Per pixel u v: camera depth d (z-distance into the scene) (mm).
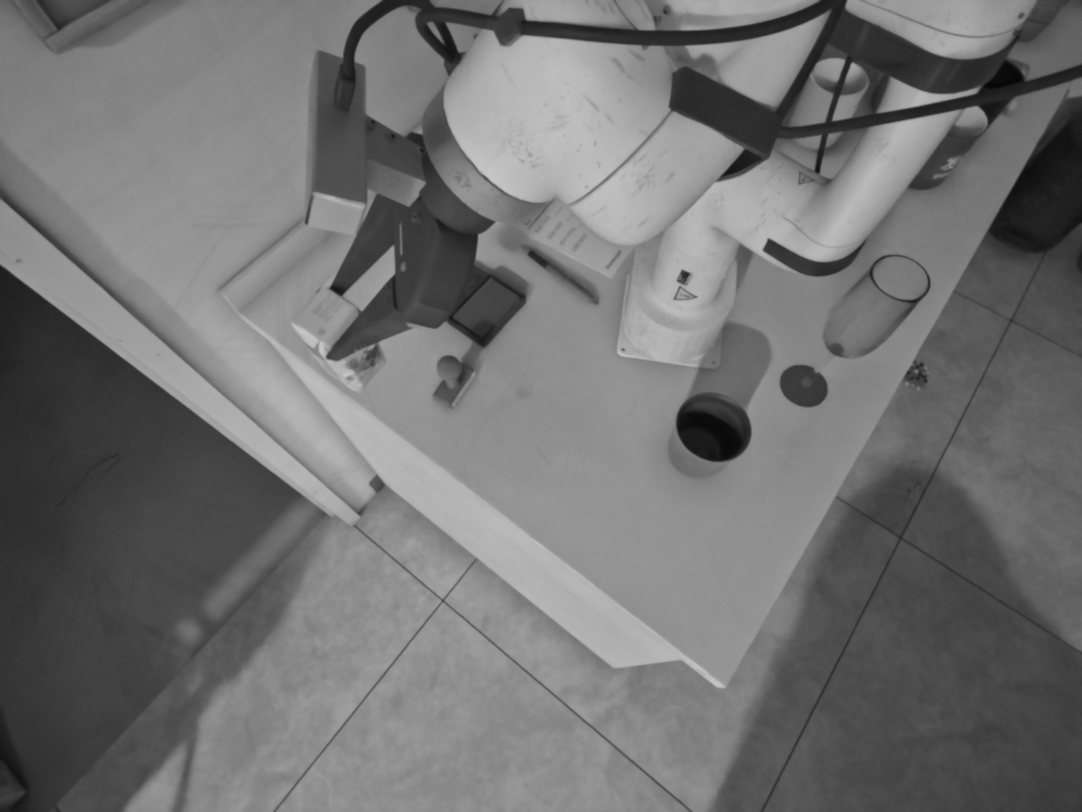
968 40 324
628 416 704
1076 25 1013
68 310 648
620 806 1207
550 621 1360
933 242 814
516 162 267
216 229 689
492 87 248
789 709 1281
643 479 671
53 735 1267
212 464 1528
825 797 1212
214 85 594
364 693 1298
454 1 788
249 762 1244
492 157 268
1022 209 1723
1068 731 1260
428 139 284
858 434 693
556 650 1334
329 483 1261
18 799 1209
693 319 672
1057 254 1803
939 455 1528
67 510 1478
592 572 627
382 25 717
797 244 484
